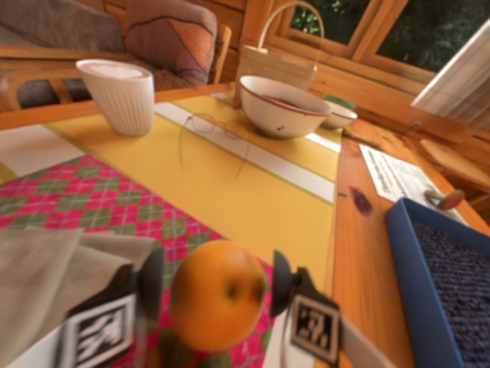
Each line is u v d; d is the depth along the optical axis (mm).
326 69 815
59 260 117
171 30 742
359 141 585
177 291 96
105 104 230
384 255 230
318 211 260
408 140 788
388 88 756
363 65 763
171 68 846
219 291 91
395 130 845
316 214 254
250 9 816
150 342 114
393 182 404
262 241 197
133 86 221
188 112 407
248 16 835
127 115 243
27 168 191
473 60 546
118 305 61
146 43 816
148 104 255
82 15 960
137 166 235
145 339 114
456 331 157
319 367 130
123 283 69
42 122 255
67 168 199
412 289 178
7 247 116
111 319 59
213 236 182
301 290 73
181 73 818
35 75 684
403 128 827
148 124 278
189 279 95
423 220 281
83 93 1060
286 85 471
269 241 199
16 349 85
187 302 89
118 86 212
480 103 604
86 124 275
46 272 111
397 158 552
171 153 275
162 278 80
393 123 833
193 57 773
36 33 1207
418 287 172
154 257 88
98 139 256
